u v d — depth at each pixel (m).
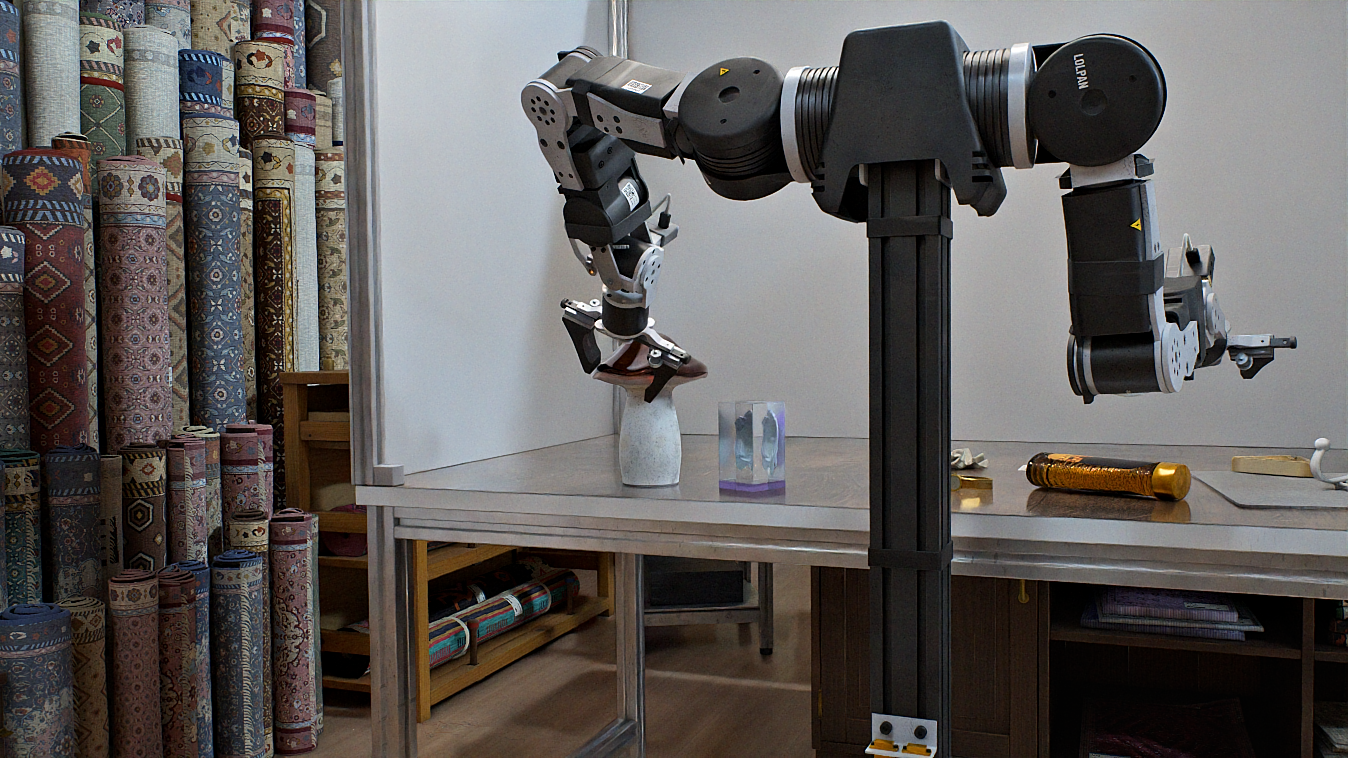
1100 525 1.183
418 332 1.661
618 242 1.290
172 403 2.821
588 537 1.414
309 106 3.471
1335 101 1.828
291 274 3.117
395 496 1.503
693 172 2.233
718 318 2.227
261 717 2.586
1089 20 1.957
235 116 3.342
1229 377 1.901
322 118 3.587
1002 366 2.035
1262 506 1.245
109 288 2.642
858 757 2.501
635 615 2.262
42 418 2.429
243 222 3.033
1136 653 2.851
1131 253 0.925
